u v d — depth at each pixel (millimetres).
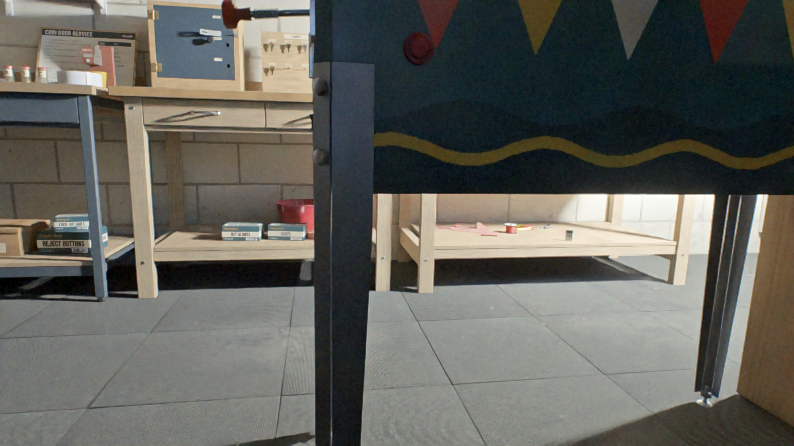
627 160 576
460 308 2054
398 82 515
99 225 1979
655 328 1881
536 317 1970
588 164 568
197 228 2499
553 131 554
